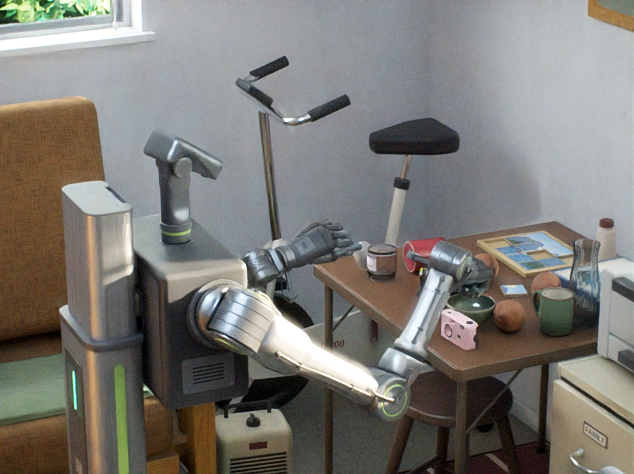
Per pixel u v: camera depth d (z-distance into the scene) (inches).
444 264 143.17
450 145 192.45
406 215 217.80
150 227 141.12
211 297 131.03
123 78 195.10
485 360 151.87
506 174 198.78
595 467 145.56
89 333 134.33
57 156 181.56
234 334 128.52
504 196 199.94
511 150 196.95
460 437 153.87
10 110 179.57
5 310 180.29
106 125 195.96
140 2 193.25
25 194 180.36
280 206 209.30
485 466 191.90
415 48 210.81
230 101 201.94
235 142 203.90
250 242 209.01
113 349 133.44
